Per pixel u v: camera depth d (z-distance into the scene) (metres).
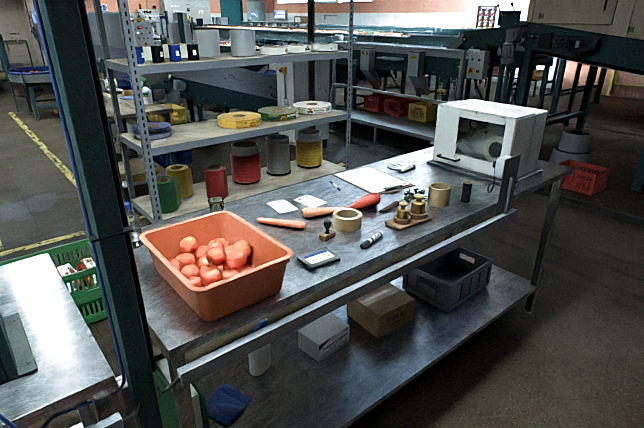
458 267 2.654
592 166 4.500
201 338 1.093
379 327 2.109
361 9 14.228
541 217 3.869
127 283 0.960
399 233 1.588
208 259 1.289
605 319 2.584
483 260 2.510
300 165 3.428
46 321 1.139
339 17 15.062
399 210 1.625
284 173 3.278
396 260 3.203
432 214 1.737
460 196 1.906
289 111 3.053
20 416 0.871
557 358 2.294
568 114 6.550
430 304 2.383
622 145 5.950
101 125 0.829
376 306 2.149
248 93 6.223
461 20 11.700
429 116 6.349
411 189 1.983
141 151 2.446
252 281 1.160
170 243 1.377
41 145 5.999
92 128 0.821
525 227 3.690
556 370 2.217
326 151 5.718
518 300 2.422
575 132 4.961
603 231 3.620
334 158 5.443
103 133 0.836
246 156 3.020
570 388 2.111
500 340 2.420
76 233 3.603
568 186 4.459
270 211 1.766
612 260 3.197
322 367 1.961
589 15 4.294
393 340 2.122
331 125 7.033
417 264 1.557
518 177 2.088
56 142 6.139
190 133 2.714
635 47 4.106
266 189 3.033
